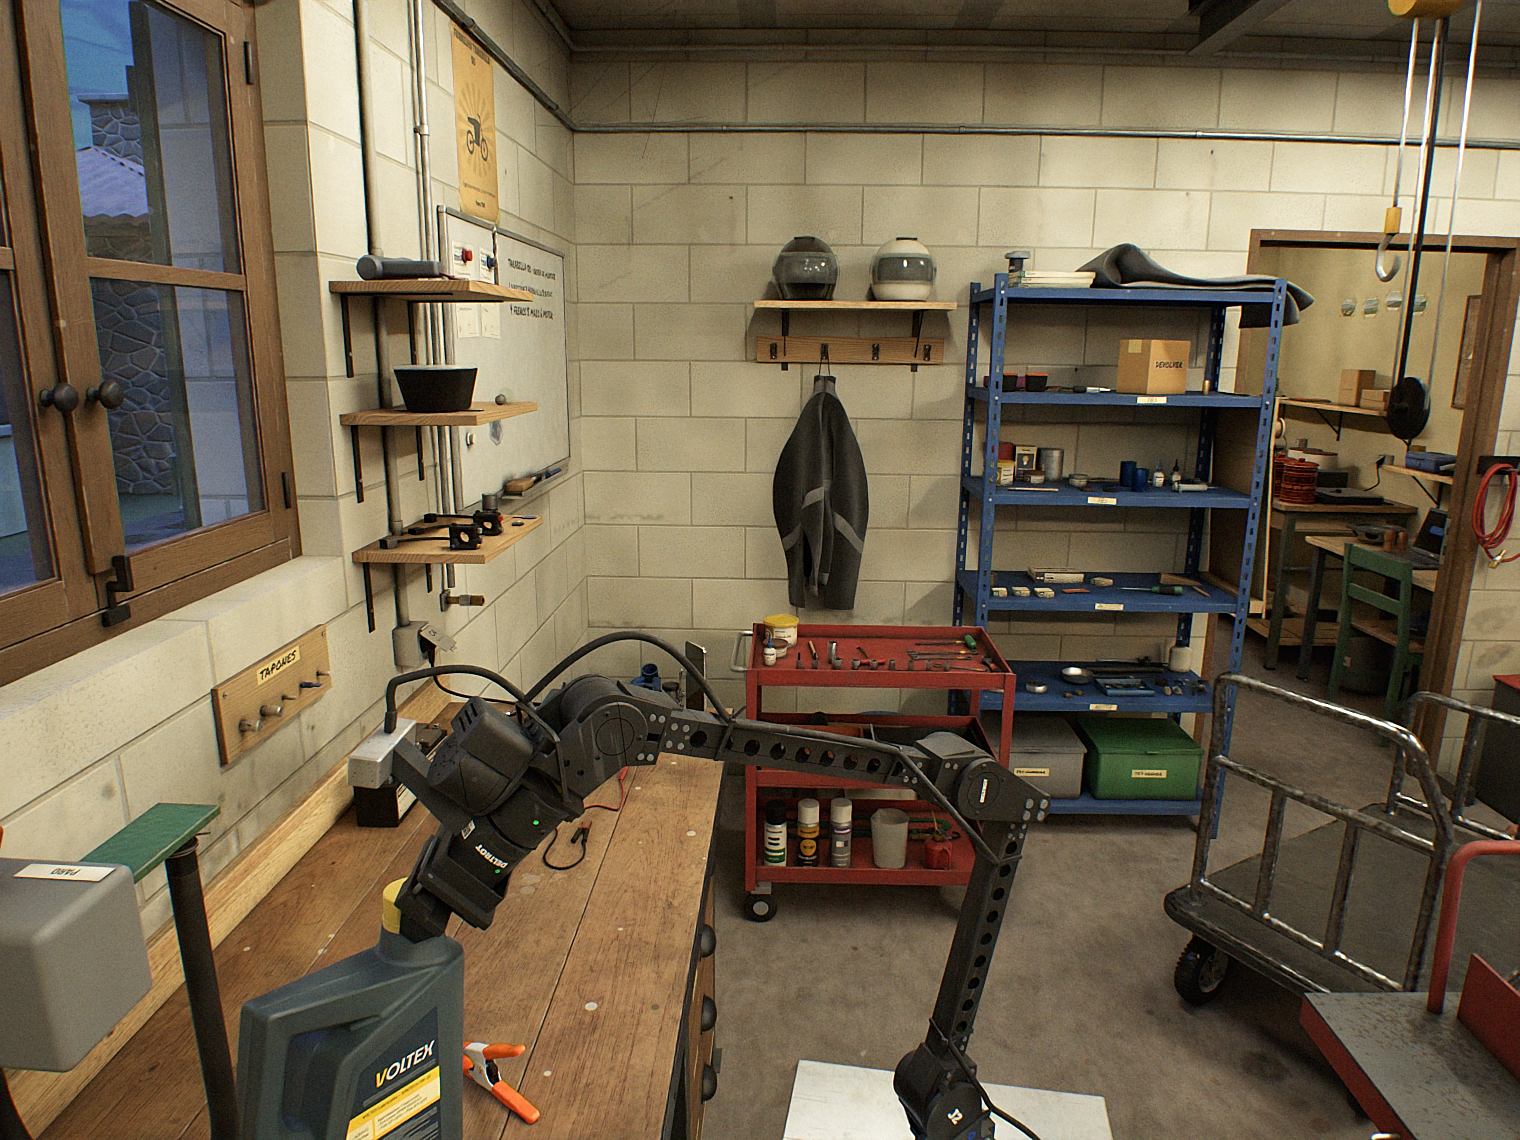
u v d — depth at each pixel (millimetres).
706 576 3572
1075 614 3560
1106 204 3224
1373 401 4827
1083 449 3418
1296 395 5978
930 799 926
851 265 3299
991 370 2930
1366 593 4140
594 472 3495
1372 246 3293
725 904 2879
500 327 2433
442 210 2012
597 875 1427
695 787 1710
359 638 1691
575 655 784
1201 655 3581
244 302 1436
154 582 1232
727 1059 2241
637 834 1543
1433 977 1585
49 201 1016
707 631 3622
